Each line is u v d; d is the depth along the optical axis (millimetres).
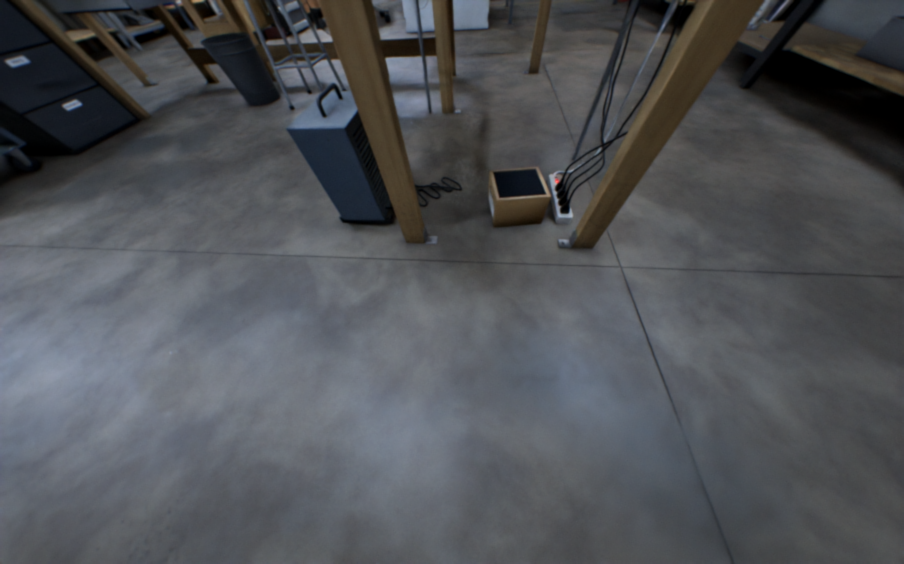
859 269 649
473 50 2022
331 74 1833
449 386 530
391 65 1891
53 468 478
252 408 524
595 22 2382
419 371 551
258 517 423
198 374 571
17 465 484
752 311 596
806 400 484
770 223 759
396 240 794
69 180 1115
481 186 940
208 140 1285
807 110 1163
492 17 2751
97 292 728
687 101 399
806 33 1405
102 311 688
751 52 1349
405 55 1582
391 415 503
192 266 771
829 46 1144
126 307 692
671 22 2242
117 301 705
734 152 990
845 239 709
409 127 1260
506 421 487
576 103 1332
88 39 2637
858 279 632
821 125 1079
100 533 420
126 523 426
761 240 722
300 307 664
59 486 461
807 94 1261
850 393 487
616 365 539
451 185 952
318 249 787
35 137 1180
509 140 1134
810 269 656
